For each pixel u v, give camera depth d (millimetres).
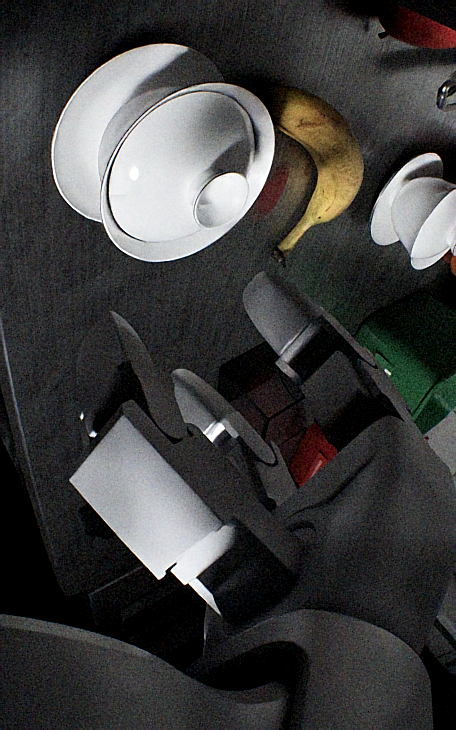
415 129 451
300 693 75
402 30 298
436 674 1187
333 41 319
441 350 645
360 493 129
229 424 217
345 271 560
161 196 237
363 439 153
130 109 229
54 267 323
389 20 298
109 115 262
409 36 301
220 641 121
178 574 129
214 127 229
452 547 124
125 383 137
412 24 286
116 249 346
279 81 322
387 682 79
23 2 193
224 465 133
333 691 74
